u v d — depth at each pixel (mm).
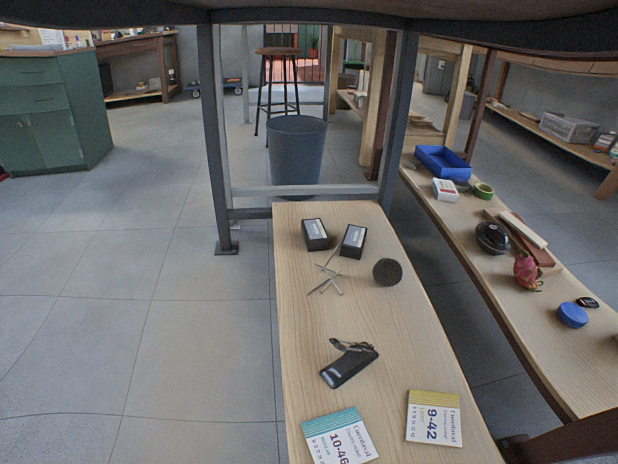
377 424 480
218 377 733
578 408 474
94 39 2629
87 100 1613
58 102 1408
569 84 2266
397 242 915
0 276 941
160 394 672
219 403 673
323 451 436
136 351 767
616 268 1072
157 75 3352
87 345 755
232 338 838
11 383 638
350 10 704
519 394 662
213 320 886
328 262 839
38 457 525
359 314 696
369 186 1231
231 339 835
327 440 452
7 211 1319
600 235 1279
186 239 1192
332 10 702
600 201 1599
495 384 694
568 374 527
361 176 1671
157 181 1584
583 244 1213
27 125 1451
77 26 190
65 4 177
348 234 876
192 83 3173
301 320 680
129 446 552
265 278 1039
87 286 947
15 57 1256
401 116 895
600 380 518
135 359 746
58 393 627
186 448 567
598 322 636
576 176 1928
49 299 875
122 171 1693
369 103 1553
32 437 551
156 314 885
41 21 157
